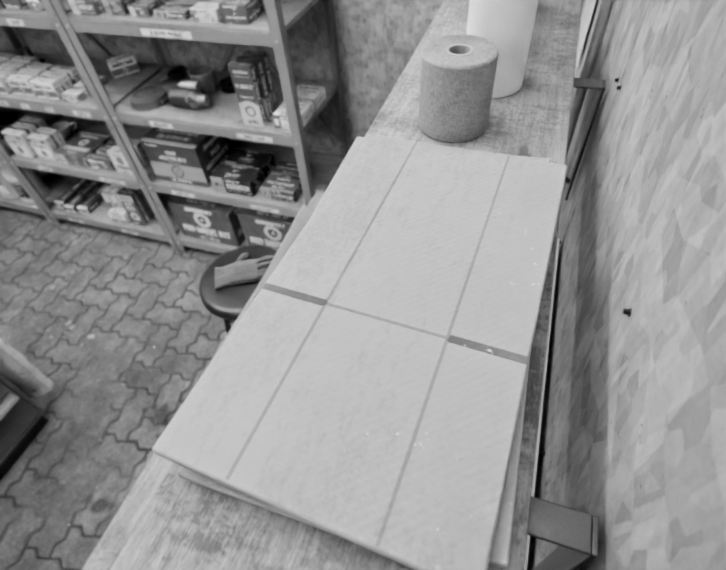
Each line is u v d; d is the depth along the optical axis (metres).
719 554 0.177
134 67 2.244
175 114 1.963
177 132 2.175
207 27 1.572
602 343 0.406
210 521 0.296
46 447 1.955
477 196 0.411
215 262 1.728
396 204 0.412
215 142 2.213
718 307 0.218
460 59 0.495
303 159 1.858
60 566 1.662
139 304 2.438
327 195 0.427
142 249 2.715
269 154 2.242
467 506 0.247
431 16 1.740
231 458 0.273
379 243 0.381
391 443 0.272
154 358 2.211
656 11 0.471
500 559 0.237
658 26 0.449
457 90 0.502
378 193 0.423
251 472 0.267
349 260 0.371
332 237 0.390
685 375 0.237
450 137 0.546
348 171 0.449
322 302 0.344
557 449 0.492
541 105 0.591
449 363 0.304
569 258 0.683
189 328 2.312
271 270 0.989
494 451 0.265
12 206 2.946
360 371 0.305
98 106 2.019
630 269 0.370
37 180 2.853
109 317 2.395
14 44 2.476
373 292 0.348
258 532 0.290
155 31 1.649
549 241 0.369
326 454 0.270
